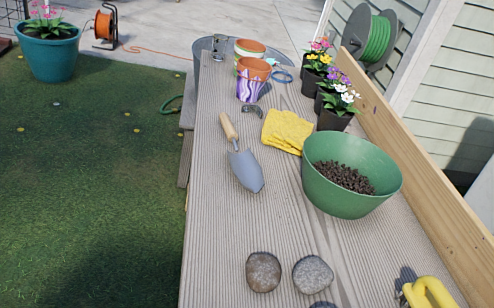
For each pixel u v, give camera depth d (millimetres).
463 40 1931
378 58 2122
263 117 1058
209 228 671
